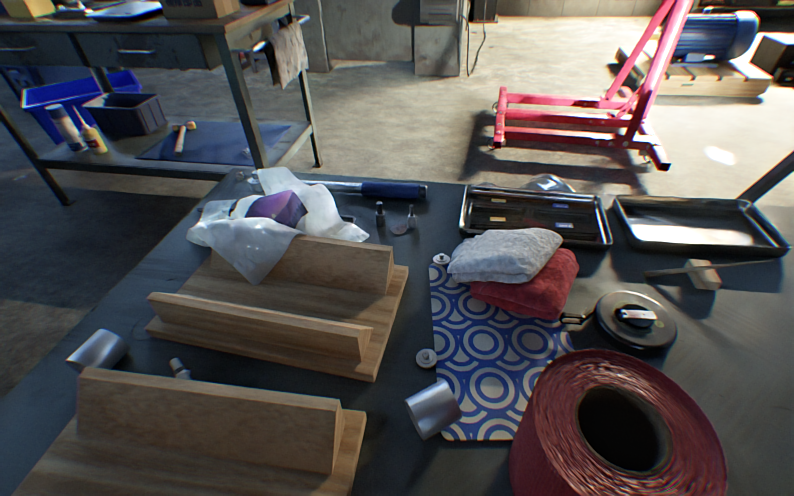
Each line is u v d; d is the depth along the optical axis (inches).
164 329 22.33
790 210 30.07
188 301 21.07
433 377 20.32
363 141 95.78
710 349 21.06
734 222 28.99
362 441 17.98
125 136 78.14
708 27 108.97
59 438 17.79
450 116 105.58
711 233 28.12
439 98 115.80
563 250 25.97
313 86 127.29
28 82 117.54
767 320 22.37
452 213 31.15
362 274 24.00
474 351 21.30
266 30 67.31
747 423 18.05
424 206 32.00
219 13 52.64
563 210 30.03
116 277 61.97
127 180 85.00
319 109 112.24
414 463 17.20
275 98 120.07
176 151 70.07
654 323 21.26
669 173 80.23
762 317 22.54
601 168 82.58
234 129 78.91
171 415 17.21
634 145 81.34
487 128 99.16
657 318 21.50
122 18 52.59
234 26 50.91
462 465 17.07
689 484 11.61
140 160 70.13
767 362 20.37
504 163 85.46
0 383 48.26
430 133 98.00
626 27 173.30
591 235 27.81
